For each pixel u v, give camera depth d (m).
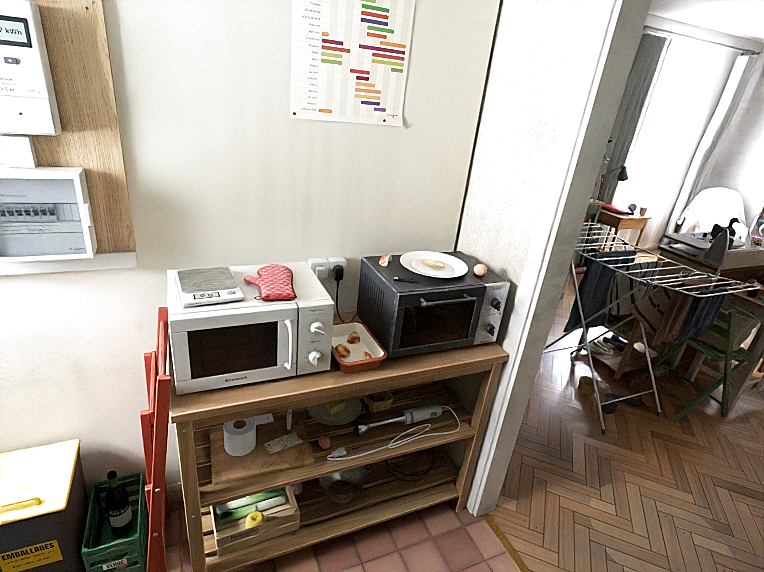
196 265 1.507
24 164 1.162
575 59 1.301
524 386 1.703
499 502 2.063
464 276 1.589
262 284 1.324
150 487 1.308
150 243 1.417
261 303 1.261
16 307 1.341
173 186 1.374
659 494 2.208
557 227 1.411
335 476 1.920
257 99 1.365
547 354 3.317
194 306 1.205
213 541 1.633
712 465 2.434
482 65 1.618
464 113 1.671
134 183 1.327
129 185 1.324
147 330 1.534
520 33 1.492
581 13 1.270
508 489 2.137
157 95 1.257
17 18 1.020
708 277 2.456
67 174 1.160
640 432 2.621
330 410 1.781
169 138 1.314
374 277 1.561
